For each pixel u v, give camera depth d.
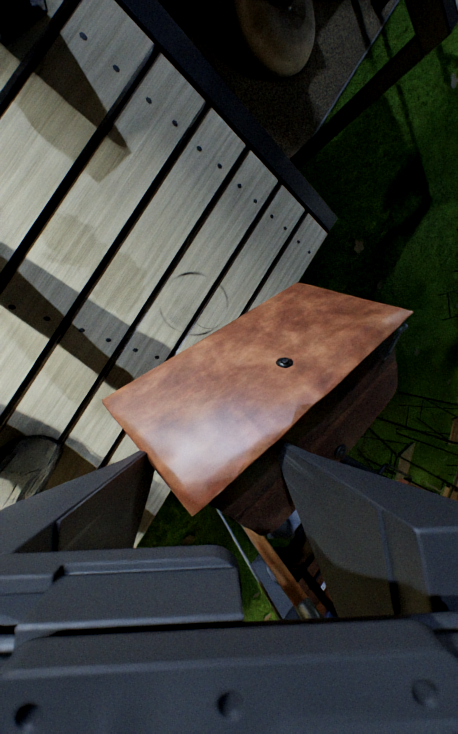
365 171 1.428
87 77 0.261
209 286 0.387
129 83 0.280
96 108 0.271
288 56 0.982
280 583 0.490
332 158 1.303
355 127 1.324
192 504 0.082
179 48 0.292
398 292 1.917
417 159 1.625
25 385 0.316
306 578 1.051
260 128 0.362
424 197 1.765
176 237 0.345
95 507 0.059
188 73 0.303
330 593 0.067
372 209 1.546
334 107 1.232
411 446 1.687
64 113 0.260
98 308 0.322
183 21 0.853
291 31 0.943
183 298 0.372
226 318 0.417
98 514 0.060
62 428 0.338
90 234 0.297
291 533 1.520
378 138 1.421
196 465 0.089
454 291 2.364
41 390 0.315
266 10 0.886
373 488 0.057
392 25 1.272
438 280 2.157
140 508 0.088
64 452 0.347
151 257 0.337
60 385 0.323
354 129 1.324
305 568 1.303
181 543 1.490
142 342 0.360
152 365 0.376
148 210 0.320
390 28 1.270
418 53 0.535
